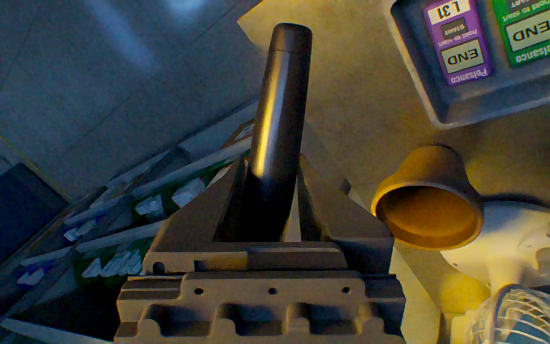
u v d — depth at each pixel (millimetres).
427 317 687
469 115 347
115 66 1869
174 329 96
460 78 347
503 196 438
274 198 157
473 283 568
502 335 390
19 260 3094
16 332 1087
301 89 147
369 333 94
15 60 2205
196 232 112
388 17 312
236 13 1381
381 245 111
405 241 423
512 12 294
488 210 443
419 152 417
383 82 402
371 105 427
